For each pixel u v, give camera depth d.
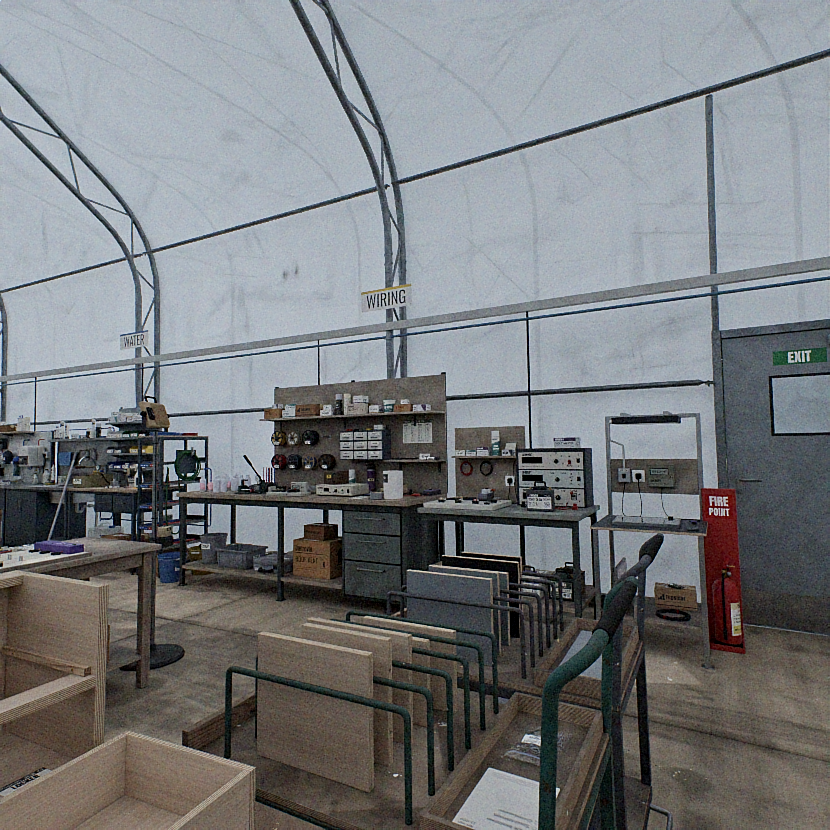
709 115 4.039
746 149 4.100
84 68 5.605
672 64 4.167
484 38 4.446
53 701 0.907
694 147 4.260
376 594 4.280
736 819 1.958
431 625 1.485
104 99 5.831
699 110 4.201
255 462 6.368
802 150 3.940
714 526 3.717
